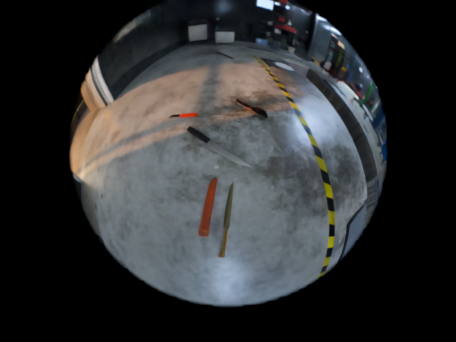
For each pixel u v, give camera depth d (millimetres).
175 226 300
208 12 1724
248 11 1700
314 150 491
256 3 1253
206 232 288
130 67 835
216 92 700
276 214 339
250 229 312
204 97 665
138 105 643
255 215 339
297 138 526
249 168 433
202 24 1730
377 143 651
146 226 276
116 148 441
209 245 275
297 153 478
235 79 823
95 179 308
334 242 206
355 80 2339
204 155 455
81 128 549
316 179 407
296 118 611
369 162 589
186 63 1102
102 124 552
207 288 150
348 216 266
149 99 675
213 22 2177
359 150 837
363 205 269
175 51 1820
